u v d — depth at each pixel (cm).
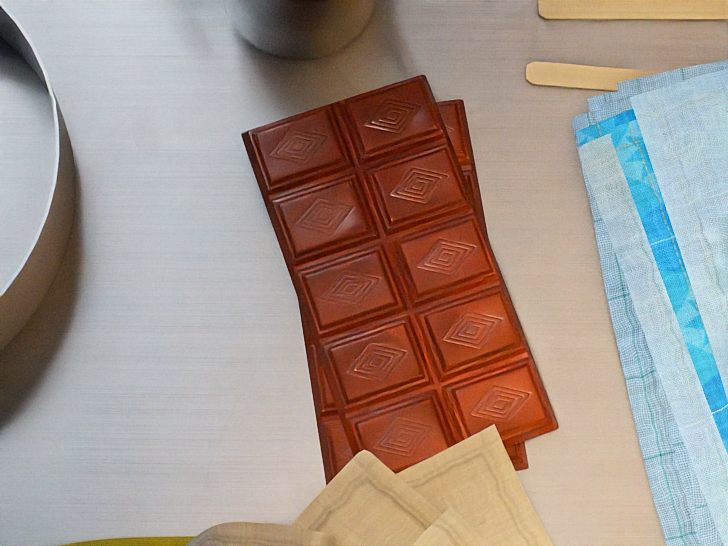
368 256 75.4
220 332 76.1
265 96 78.8
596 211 77.2
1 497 74.1
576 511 74.3
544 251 77.2
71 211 76.8
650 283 75.4
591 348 76.1
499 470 74.0
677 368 74.5
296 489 74.4
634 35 79.8
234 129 78.4
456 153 77.4
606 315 76.5
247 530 73.2
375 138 76.7
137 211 77.4
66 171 74.9
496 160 78.2
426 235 75.7
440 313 74.8
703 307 74.5
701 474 73.4
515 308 76.5
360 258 75.3
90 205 77.4
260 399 75.4
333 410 74.7
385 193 76.1
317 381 75.0
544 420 73.8
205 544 72.4
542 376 75.8
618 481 74.7
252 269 76.8
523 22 79.9
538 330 76.3
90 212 77.4
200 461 74.7
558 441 75.1
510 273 76.9
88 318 76.2
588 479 74.7
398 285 75.5
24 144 78.1
